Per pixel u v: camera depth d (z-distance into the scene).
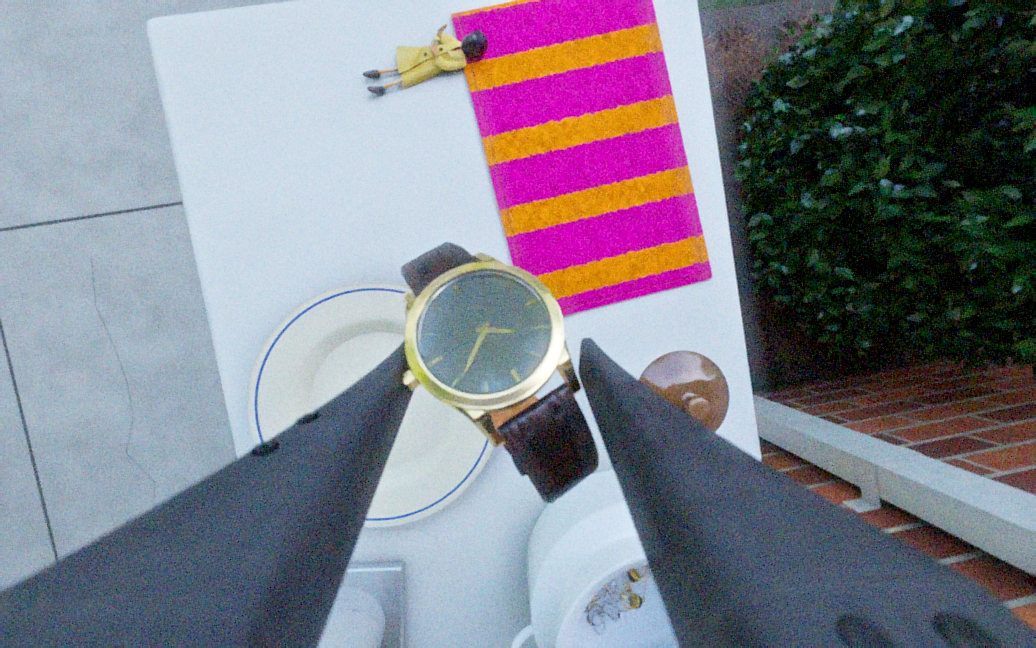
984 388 0.974
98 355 1.117
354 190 0.430
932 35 0.679
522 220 0.439
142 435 1.134
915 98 0.754
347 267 0.433
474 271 0.100
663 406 0.077
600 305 0.448
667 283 0.452
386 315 0.418
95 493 1.132
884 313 0.843
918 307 0.770
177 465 1.144
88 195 1.098
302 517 0.050
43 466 1.120
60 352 1.110
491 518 0.455
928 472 0.560
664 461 0.062
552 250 0.442
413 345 0.092
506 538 0.457
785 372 1.222
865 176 0.727
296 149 0.424
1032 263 0.574
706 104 0.451
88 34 1.080
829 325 0.983
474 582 0.457
